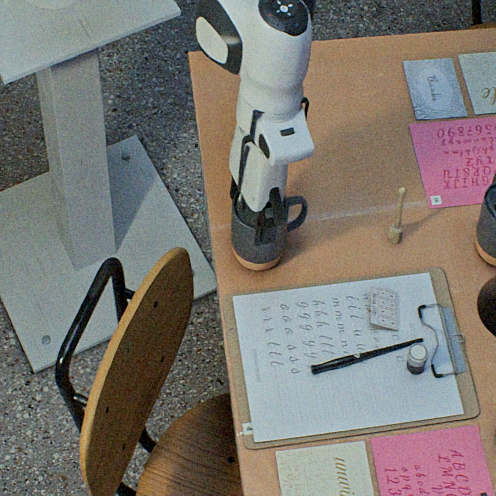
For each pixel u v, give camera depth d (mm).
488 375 1903
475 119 2169
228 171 2104
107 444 1897
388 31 3350
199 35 1773
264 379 1887
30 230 2967
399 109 2183
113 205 3010
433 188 2090
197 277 2904
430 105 2187
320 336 1929
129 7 2313
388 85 2212
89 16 2300
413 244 2031
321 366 1887
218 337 2835
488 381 1897
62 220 2843
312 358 1908
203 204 3032
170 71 3260
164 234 2967
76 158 2642
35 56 2245
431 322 1945
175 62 3277
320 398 1871
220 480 2160
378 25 3361
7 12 2304
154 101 3204
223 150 2127
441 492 1796
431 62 2242
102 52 3293
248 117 1771
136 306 1918
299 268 2002
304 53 1703
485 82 2218
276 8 1685
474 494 1795
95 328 2826
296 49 1688
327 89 2204
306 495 1791
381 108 2183
